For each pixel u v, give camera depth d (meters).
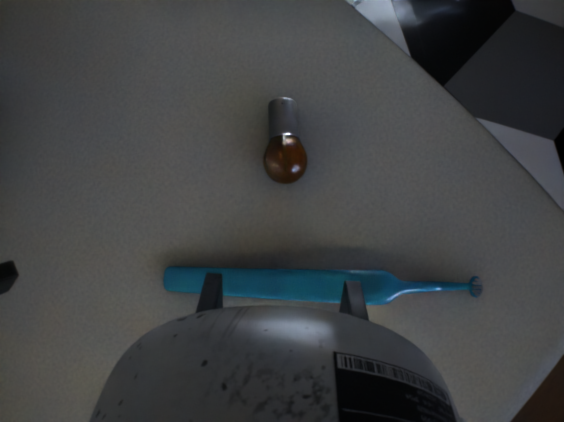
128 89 0.229
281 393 0.058
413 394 0.063
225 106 0.227
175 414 0.056
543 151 0.221
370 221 0.219
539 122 0.224
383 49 0.231
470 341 0.209
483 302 0.212
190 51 0.232
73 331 0.212
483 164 0.222
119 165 0.223
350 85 0.228
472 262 0.215
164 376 0.064
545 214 0.218
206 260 0.217
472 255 0.215
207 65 0.231
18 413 0.206
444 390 0.072
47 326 0.212
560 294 0.212
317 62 0.230
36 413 0.206
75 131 0.226
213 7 0.236
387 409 0.058
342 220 0.219
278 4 0.235
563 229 0.217
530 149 0.222
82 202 0.221
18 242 0.219
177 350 0.069
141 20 0.235
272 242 0.218
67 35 0.235
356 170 0.222
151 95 0.229
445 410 0.065
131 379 0.067
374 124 0.225
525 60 0.229
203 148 0.224
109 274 0.216
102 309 0.214
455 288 0.208
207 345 0.068
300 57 0.230
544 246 0.216
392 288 0.193
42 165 0.224
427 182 0.221
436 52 0.229
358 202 0.220
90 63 0.232
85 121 0.227
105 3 0.237
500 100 0.225
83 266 0.217
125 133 0.226
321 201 0.220
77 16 0.237
